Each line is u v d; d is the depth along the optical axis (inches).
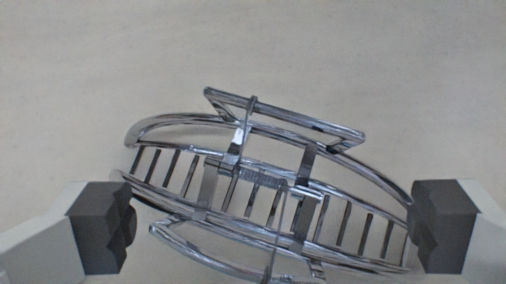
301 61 5.99
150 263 5.27
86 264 3.88
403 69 5.91
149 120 4.76
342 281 5.14
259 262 5.23
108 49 6.15
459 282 5.09
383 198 5.41
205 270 5.23
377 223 5.32
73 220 3.65
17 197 5.57
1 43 6.24
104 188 4.00
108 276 5.24
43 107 5.92
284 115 3.70
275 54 6.04
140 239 5.36
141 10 6.32
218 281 5.18
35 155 5.72
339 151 3.95
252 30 6.16
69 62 6.11
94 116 5.86
